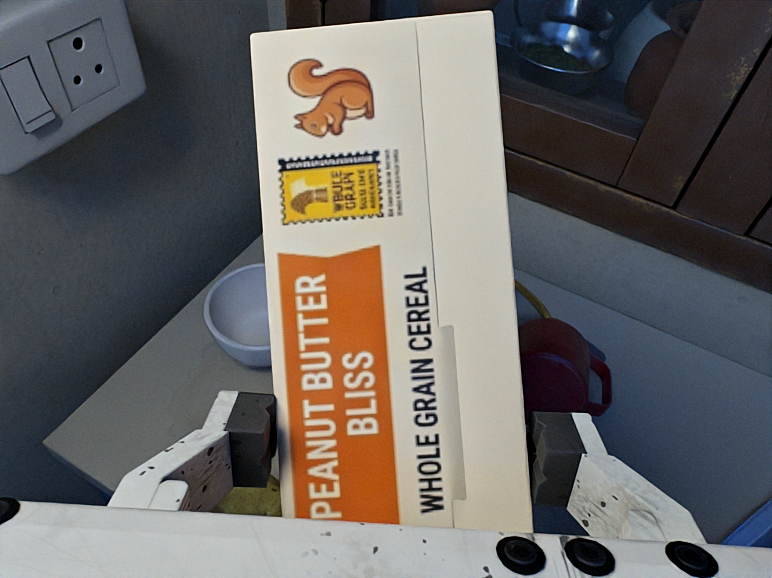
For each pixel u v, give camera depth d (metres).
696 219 0.525
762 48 0.416
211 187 0.662
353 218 0.148
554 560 0.099
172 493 0.117
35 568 0.092
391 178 0.148
